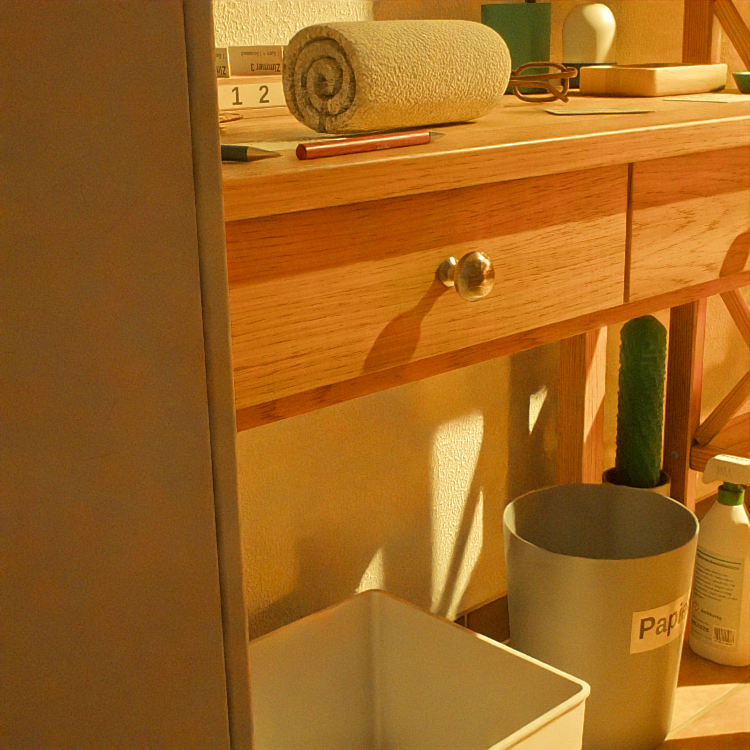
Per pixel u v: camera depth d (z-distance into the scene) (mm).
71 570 321
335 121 845
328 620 1336
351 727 1392
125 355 319
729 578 1564
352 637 1368
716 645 1598
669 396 1680
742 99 1164
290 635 1300
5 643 311
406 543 1505
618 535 1526
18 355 298
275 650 1288
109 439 321
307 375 747
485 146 780
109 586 330
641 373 1602
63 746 330
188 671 355
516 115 1029
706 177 1006
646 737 1401
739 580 1559
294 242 719
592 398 1561
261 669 1279
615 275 946
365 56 819
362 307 767
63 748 330
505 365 1568
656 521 1489
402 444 1464
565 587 1332
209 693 363
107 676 336
